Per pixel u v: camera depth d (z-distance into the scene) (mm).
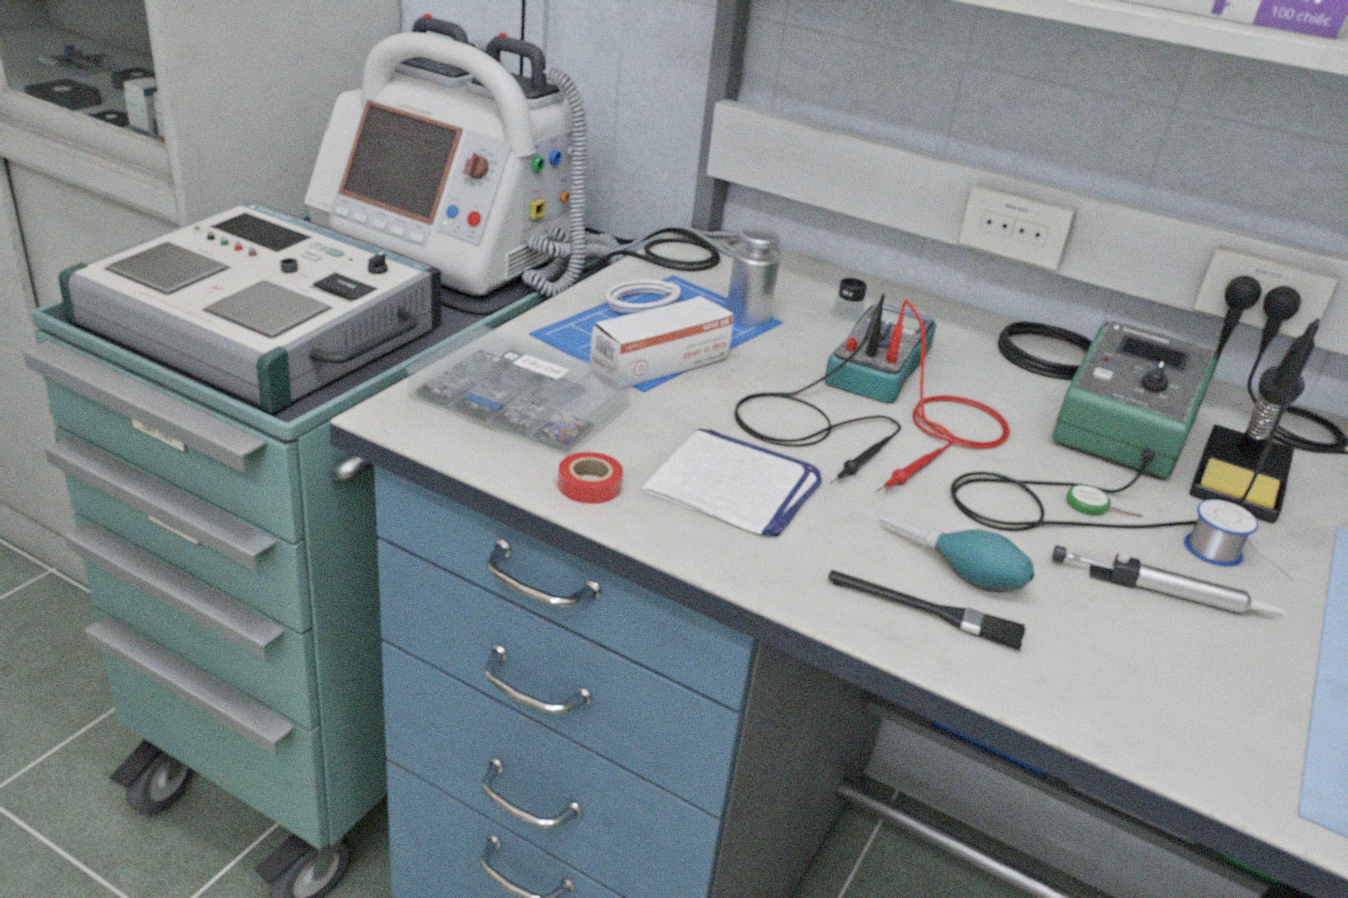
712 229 1674
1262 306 1278
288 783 1550
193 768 1677
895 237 1574
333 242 1469
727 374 1317
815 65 1530
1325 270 1254
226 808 1830
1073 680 931
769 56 1558
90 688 2016
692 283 1517
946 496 1144
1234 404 1375
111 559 1471
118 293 1324
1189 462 1248
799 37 1525
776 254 1402
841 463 1177
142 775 1741
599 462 1104
